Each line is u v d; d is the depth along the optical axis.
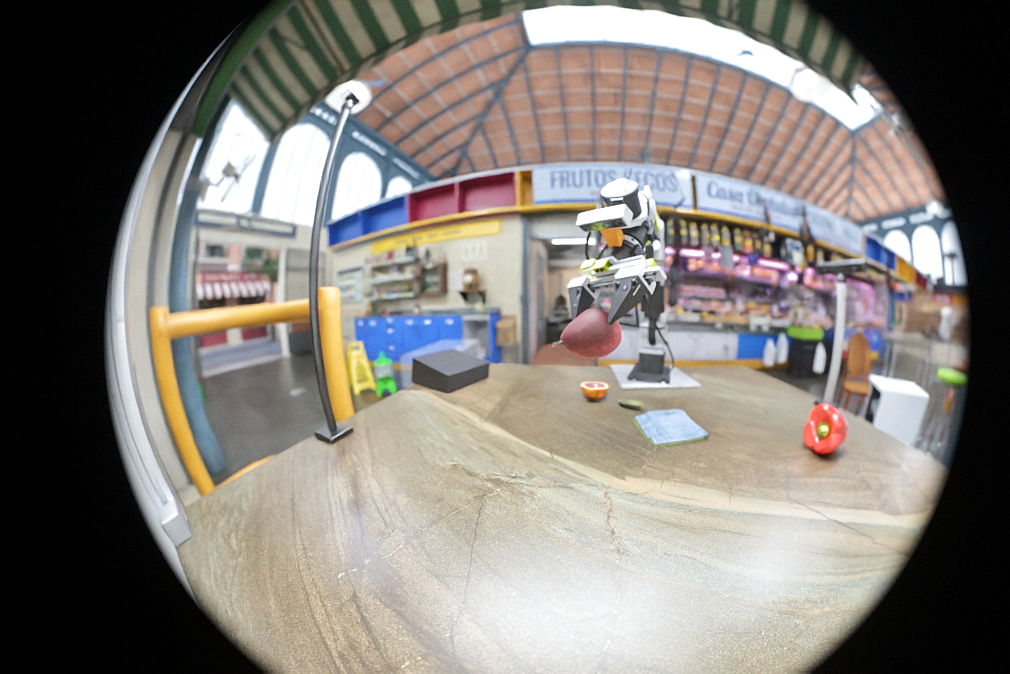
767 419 0.371
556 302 6.290
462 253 3.652
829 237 2.199
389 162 6.933
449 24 0.467
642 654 0.065
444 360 0.707
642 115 6.855
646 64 4.601
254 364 3.174
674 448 0.344
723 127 6.101
